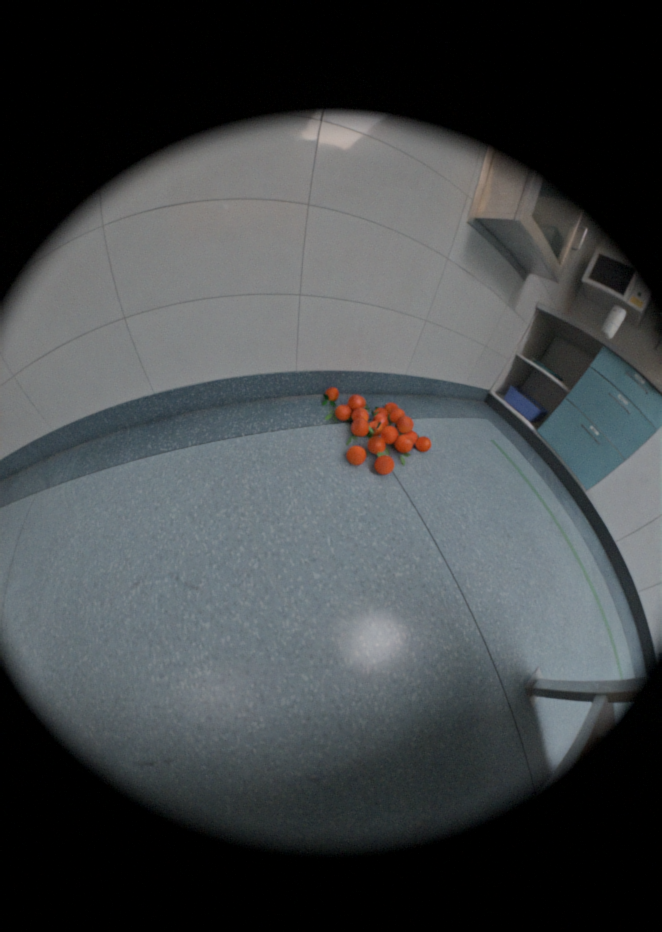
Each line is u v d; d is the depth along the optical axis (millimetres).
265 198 195
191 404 646
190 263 279
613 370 331
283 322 540
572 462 710
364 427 589
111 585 270
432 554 449
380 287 507
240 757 138
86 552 286
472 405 1159
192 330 443
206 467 516
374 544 450
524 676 237
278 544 419
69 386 316
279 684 247
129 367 419
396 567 420
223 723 177
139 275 232
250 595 343
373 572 408
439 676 269
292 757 155
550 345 854
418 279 491
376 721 213
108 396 441
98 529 331
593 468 581
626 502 388
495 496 617
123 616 243
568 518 624
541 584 404
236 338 528
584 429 598
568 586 395
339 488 537
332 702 236
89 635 183
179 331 425
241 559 384
